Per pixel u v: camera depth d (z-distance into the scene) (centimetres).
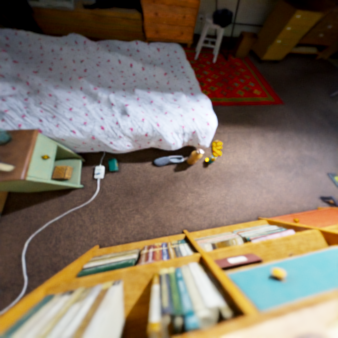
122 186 97.0
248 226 86.1
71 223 83.2
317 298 24.1
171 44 117.4
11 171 49.9
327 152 134.9
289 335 20.5
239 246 53.6
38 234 78.9
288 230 71.1
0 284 67.9
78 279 44.2
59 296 40.6
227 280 33.7
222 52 202.1
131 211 90.1
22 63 84.7
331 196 102.5
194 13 164.0
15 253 73.9
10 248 74.6
